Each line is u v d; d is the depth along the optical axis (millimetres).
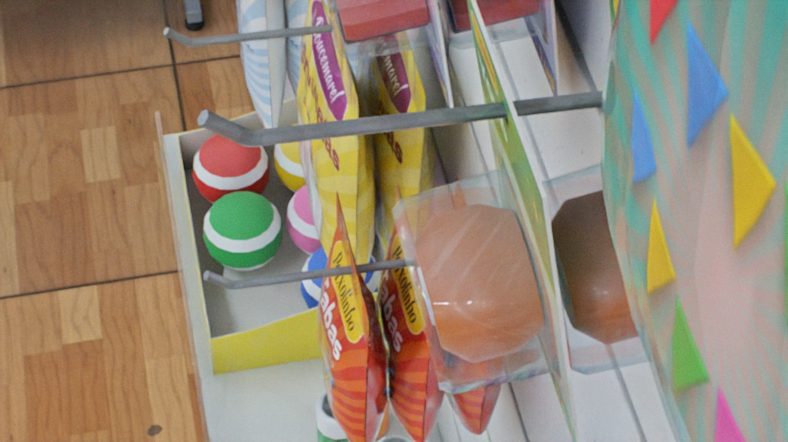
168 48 2645
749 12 189
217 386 1189
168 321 2264
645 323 256
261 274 1260
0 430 2138
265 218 1222
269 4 1057
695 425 233
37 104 2553
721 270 212
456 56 890
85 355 2223
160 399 2175
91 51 2638
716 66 203
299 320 1166
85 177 2448
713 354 220
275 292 1248
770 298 196
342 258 800
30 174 2451
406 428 834
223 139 1267
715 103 205
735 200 204
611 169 273
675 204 226
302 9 1069
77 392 2181
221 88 2583
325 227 954
